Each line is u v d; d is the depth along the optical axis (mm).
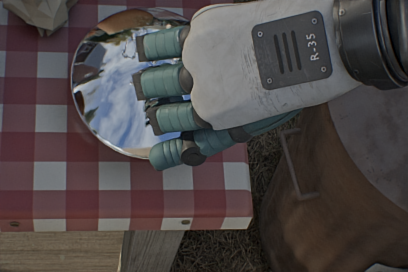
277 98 404
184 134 456
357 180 1074
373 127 1067
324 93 398
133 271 940
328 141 1130
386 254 1218
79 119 691
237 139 441
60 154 674
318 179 1215
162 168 460
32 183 658
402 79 379
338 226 1235
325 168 1176
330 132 1095
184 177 684
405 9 351
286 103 406
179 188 679
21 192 653
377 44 360
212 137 444
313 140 1209
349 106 1081
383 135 1063
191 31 410
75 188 663
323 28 383
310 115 1236
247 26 398
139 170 680
